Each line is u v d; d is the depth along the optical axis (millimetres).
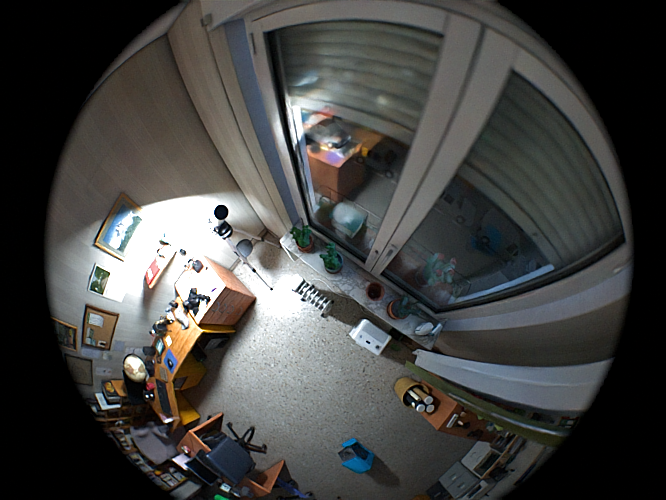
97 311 449
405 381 1567
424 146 335
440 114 249
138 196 692
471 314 740
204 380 1608
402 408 1564
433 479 872
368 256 1043
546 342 340
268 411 1537
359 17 130
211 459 513
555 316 276
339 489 951
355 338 1481
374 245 888
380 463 1198
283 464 1167
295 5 116
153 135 563
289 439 1380
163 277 1216
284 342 1898
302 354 1851
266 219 1930
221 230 1280
